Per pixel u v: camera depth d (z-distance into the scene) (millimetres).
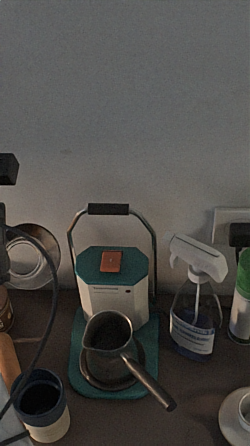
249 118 857
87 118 876
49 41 782
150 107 854
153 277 1098
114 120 876
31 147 927
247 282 977
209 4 728
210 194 981
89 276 1023
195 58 788
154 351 1105
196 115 860
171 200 998
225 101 837
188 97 836
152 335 1124
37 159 946
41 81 831
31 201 1021
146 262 1034
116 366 1034
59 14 751
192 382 1084
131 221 1044
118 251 1040
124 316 1032
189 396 1069
